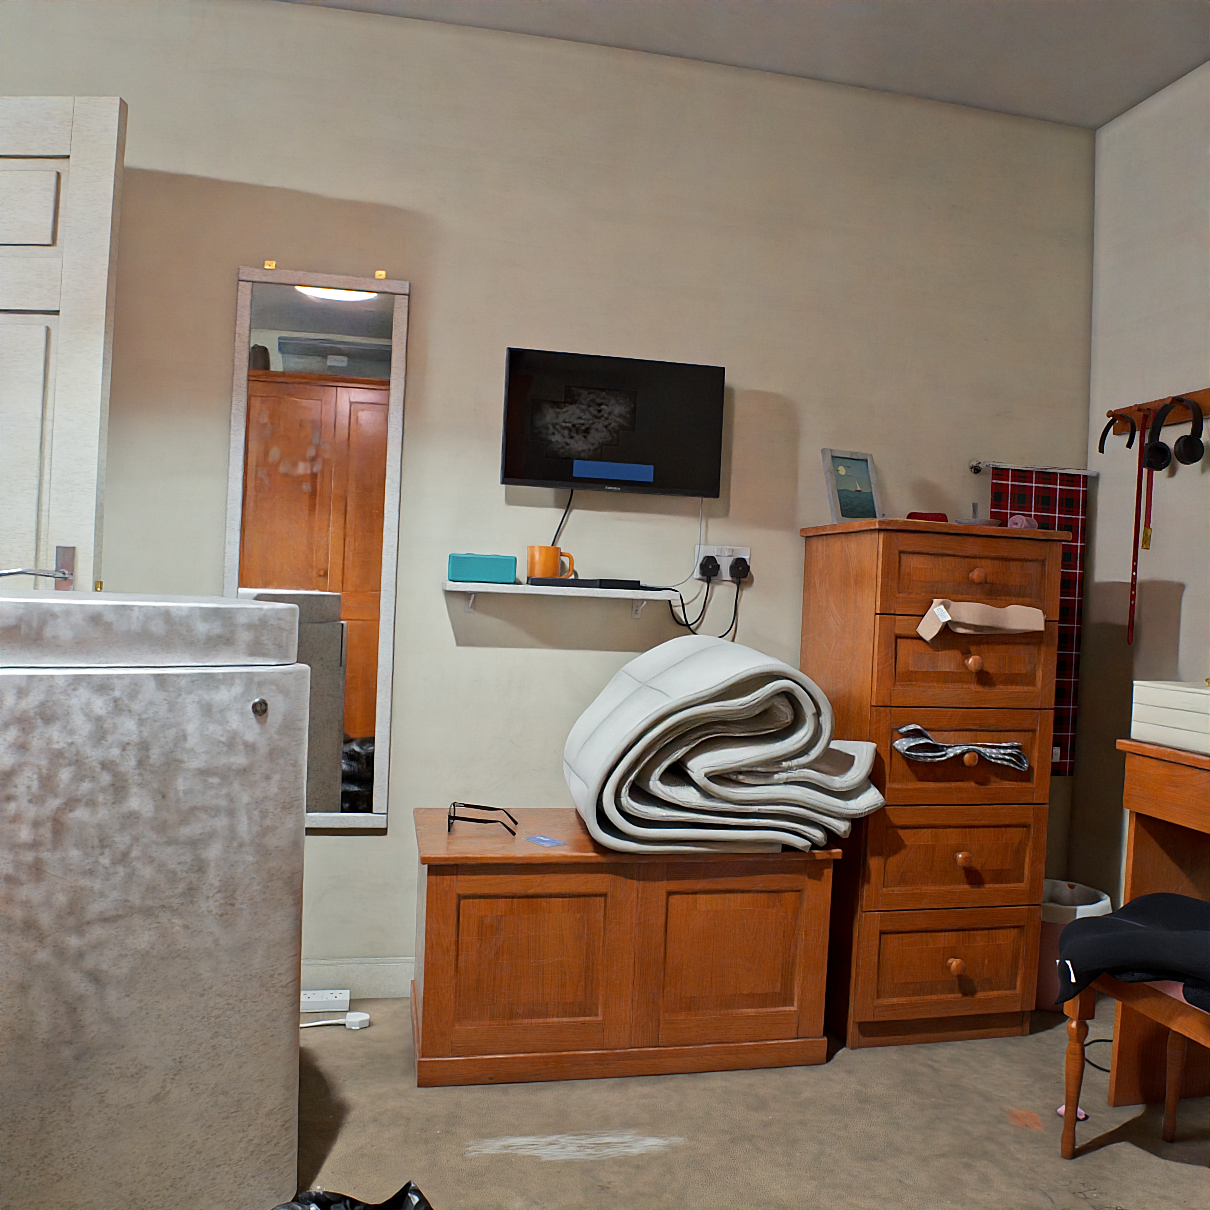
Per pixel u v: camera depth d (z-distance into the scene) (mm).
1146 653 2645
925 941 2336
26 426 2119
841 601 2477
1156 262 2648
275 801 1532
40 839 1320
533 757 2590
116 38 2350
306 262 2453
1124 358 2764
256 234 2427
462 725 2552
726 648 2323
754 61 2635
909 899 2321
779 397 2708
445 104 2513
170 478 2399
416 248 2506
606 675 2625
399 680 2518
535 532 2581
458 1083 2073
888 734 2301
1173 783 1929
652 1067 2158
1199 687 1940
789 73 2687
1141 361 2698
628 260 2617
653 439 2565
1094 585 2858
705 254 2659
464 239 2530
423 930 2128
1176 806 1918
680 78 2636
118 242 2147
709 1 2367
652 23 2475
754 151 2681
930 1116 2016
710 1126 1954
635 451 2557
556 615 2596
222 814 1474
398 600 2514
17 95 2307
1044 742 2385
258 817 1513
